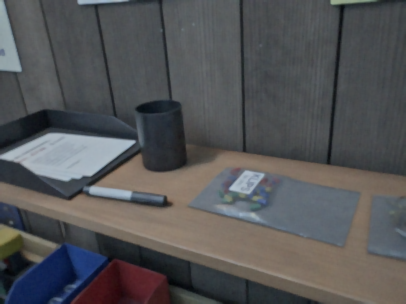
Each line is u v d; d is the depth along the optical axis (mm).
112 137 770
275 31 556
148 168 623
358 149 571
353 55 519
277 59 572
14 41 845
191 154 673
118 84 749
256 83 605
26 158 692
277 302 788
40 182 569
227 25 588
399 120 525
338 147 584
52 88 849
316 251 412
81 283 831
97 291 847
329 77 546
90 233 1023
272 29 557
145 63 696
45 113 849
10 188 605
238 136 664
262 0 546
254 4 554
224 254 419
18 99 928
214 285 863
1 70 912
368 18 492
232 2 569
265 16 554
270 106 610
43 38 797
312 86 563
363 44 507
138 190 567
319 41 532
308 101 576
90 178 607
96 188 552
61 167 644
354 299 349
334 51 528
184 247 436
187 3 605
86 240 1047
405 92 507
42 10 767
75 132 816
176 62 661
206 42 617
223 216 487
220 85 638
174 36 641
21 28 816
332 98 558
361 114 547
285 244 426
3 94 949
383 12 481
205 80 648
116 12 679
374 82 520
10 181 611
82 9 713
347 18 503
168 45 655
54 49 793
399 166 552
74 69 789
